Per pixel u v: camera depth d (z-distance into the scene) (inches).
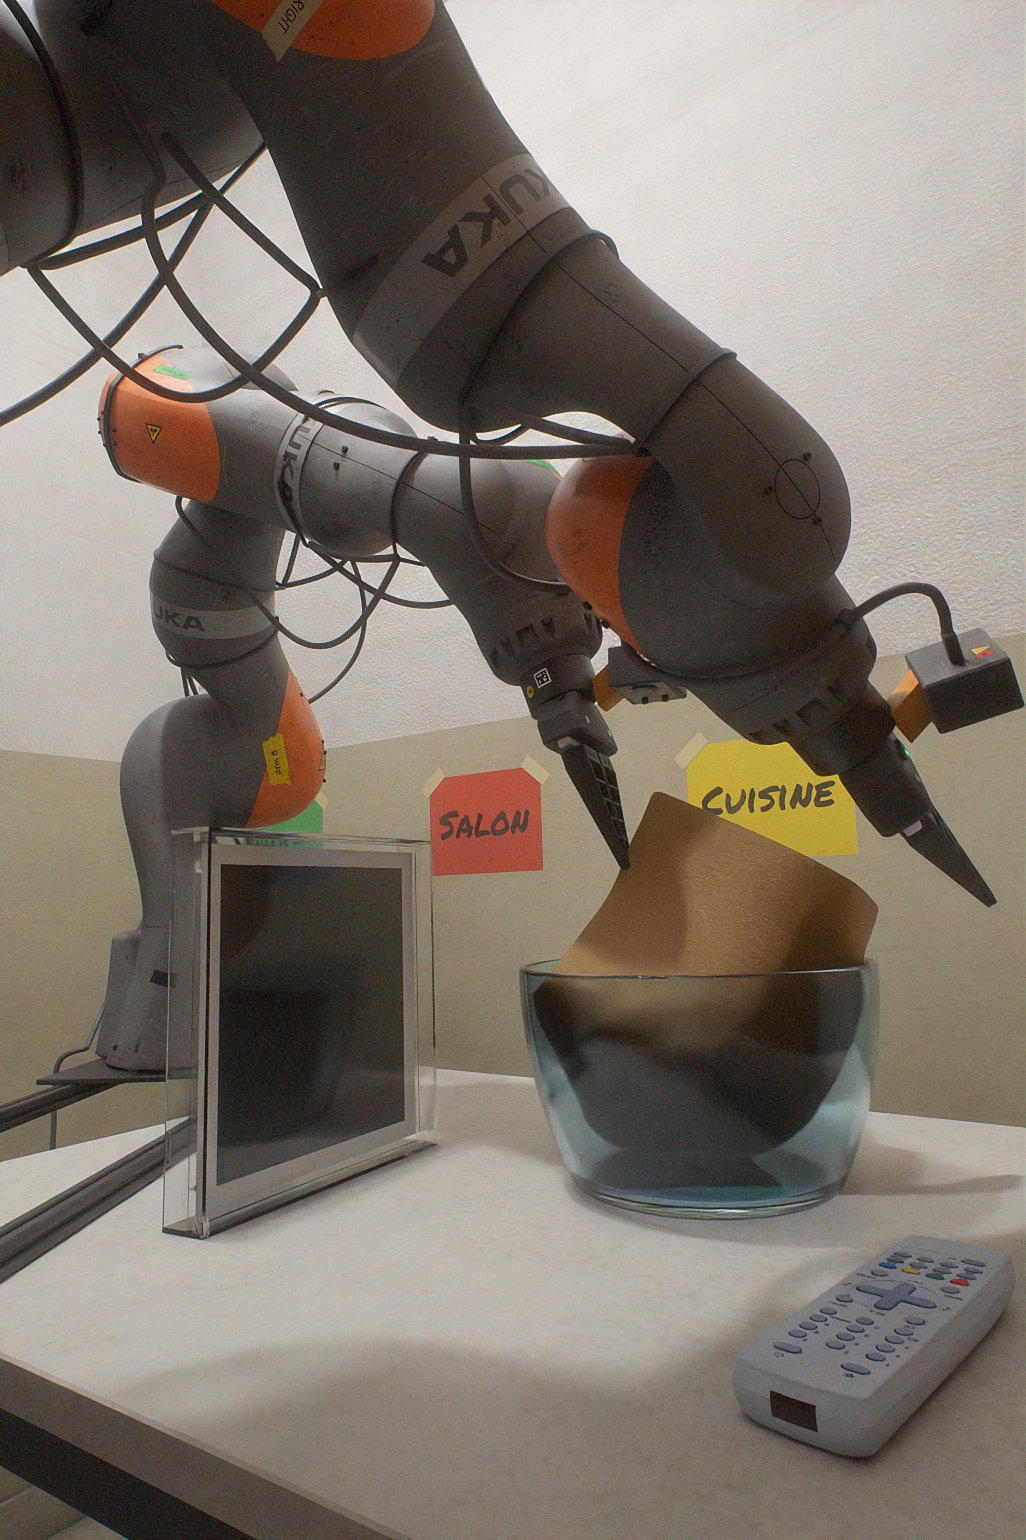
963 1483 13.42
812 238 48.68
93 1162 31.84
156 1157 29.55
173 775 45.54
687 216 53.04
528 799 55.78
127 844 68.92
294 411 34.61
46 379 67.77
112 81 19.57
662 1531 12.53
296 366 71.52
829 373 47.52
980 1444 14.33
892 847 43.76
